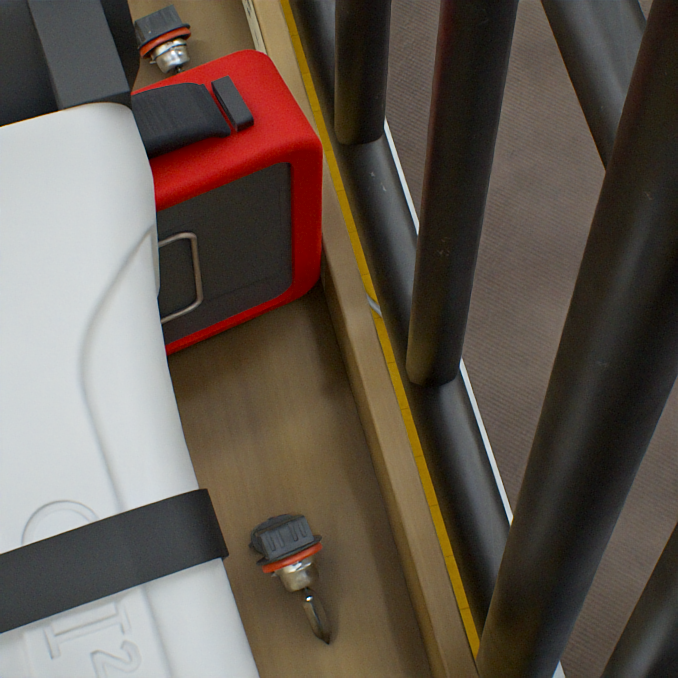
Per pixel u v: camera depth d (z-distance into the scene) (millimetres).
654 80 389
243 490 801
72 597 263
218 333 841
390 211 910
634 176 421
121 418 275
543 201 1069
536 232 1058
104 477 270
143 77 915
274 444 812
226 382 828
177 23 893
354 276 805
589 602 944
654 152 407
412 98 1106
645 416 533
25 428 271
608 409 524
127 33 313
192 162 712
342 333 811
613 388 511
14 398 273
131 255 284
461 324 810
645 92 396
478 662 814
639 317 471
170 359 834
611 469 565
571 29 471
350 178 927
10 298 277
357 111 904
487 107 649
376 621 771
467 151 672
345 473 806
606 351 494
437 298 780
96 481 270
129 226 284
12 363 274
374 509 797
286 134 719
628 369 499
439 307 787
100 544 265
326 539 790
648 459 986
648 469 983
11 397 273
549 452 574
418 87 1111
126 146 289
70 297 278
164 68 896
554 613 698
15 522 267
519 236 1057
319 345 838
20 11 292
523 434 993
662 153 404
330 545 788
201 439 813
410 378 866
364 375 780
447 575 735
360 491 801
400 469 758
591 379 512
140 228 286
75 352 276
